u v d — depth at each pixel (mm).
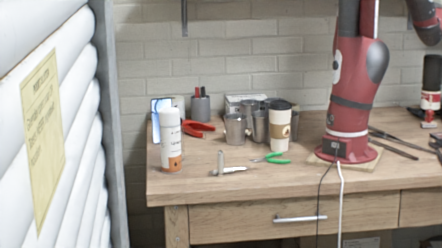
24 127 520
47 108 636
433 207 1921
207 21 2413
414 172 1852
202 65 2459
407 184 1826
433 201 1915
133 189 2567
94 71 1193
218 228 1842
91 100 1123
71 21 973
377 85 1869
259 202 1836
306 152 2051
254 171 1888
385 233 2447
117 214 1393
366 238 2437
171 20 2393
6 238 448
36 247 567
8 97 504
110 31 1210
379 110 2548
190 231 1833
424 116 2449
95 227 1105
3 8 495
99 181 1169
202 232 1839
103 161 1278
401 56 2557
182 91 2478
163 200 1739
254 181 1808
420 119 2408
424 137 2184
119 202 1313
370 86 1855
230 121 2105
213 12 2406
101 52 1287
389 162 1941
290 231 1877
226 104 2469
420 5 1955
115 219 1396
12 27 500
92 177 1135
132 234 2624
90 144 1099
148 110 2482
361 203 1882
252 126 2164
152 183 1805
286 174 1858
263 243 2351
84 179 952
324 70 2531
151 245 2650
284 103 2030
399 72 2576
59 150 701
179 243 1838
